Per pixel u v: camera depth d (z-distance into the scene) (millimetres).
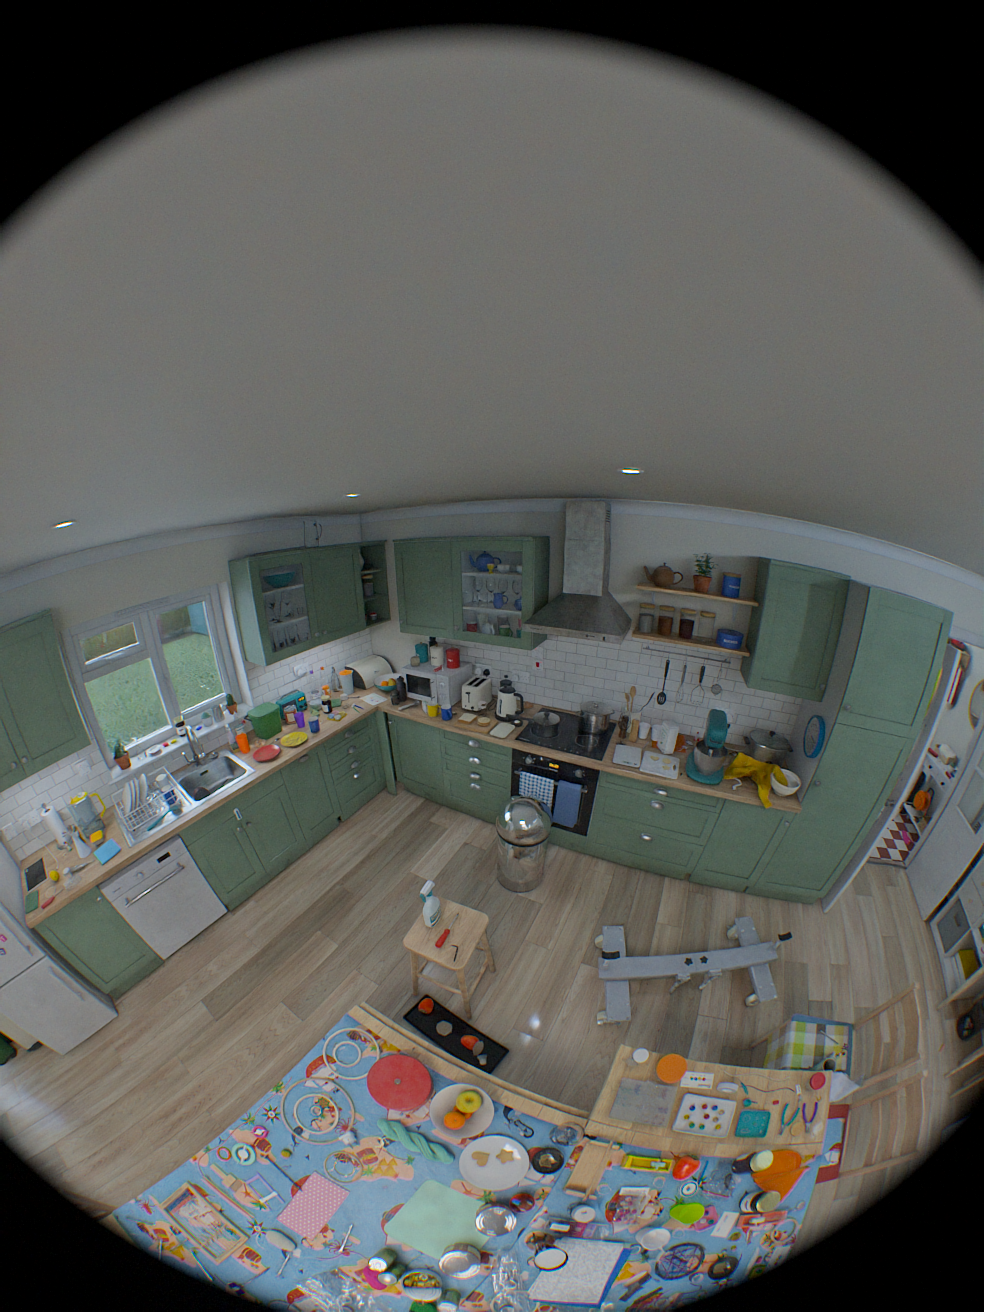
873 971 1023
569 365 363
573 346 310
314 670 3057
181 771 2023
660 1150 427
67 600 1260
